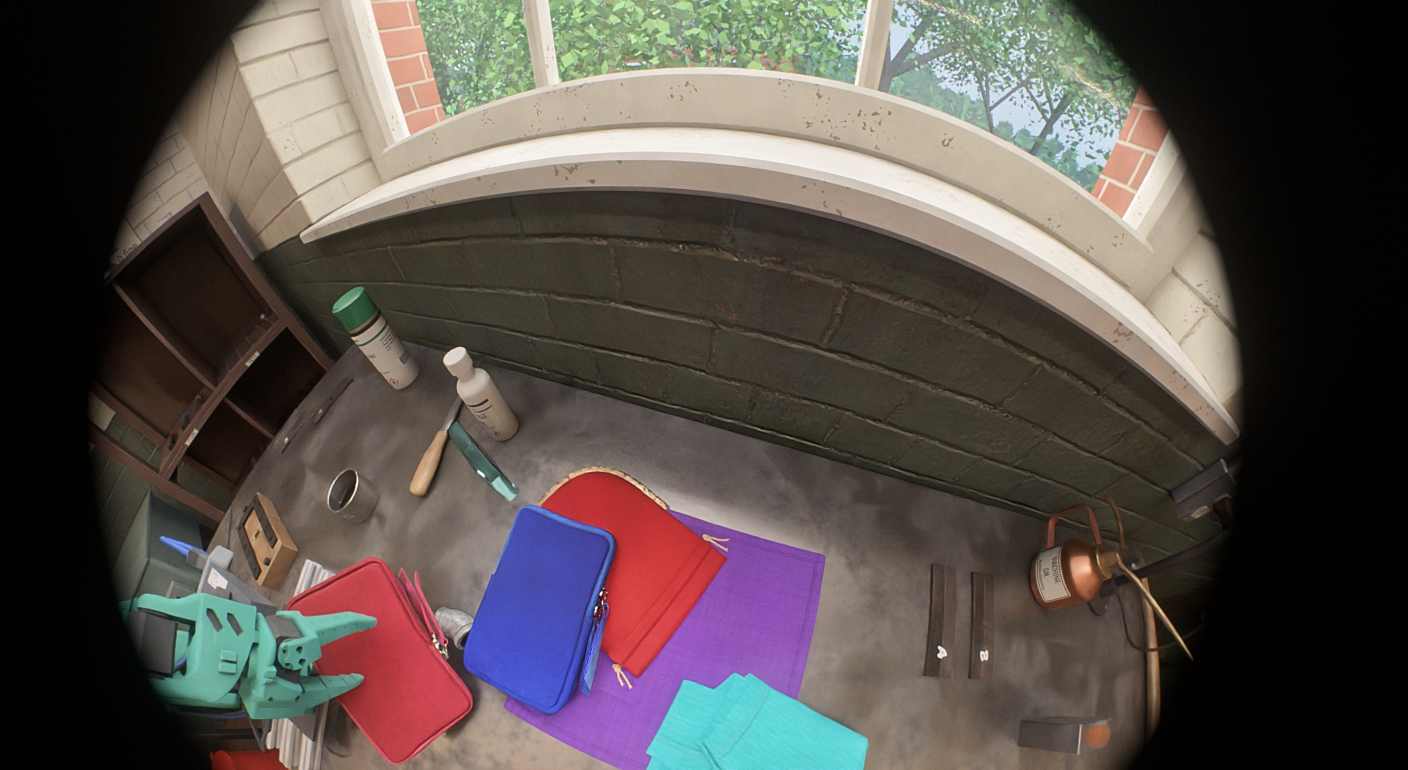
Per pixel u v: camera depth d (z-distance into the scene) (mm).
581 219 250
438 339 529
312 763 110
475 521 326
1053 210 169
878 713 193
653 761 185
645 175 179
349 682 128
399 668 173
